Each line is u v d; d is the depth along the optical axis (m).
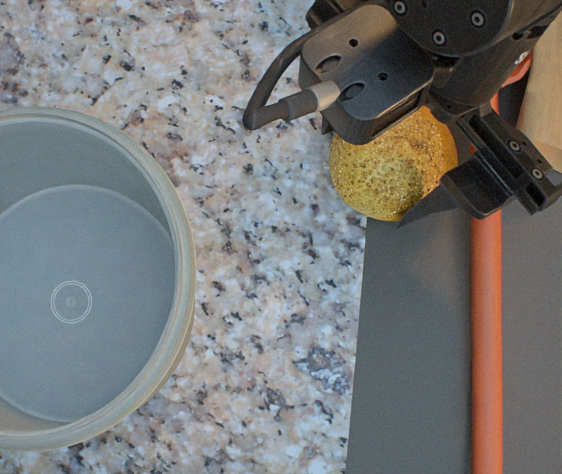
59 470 0.526
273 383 0.534
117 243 0.547
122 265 0.545
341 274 0.545
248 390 0.533
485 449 0.507
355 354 0.536
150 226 0.549
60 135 0.466
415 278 0.546
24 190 0.543
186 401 0.533
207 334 0.540
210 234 0.550
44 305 0.541
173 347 0.426
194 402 0.533
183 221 0.437
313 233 0.550
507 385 0.533
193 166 0.558
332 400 0.532
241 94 0.566
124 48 0.573
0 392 0.532
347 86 0.387
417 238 0.550
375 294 0.544
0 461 0.527
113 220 0.550
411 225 0.552
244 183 0.556
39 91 0.569
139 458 0.527
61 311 0.541
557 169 0.554
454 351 0.537
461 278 0.545
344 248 0.548
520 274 0.545
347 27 0.397
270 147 0.560
